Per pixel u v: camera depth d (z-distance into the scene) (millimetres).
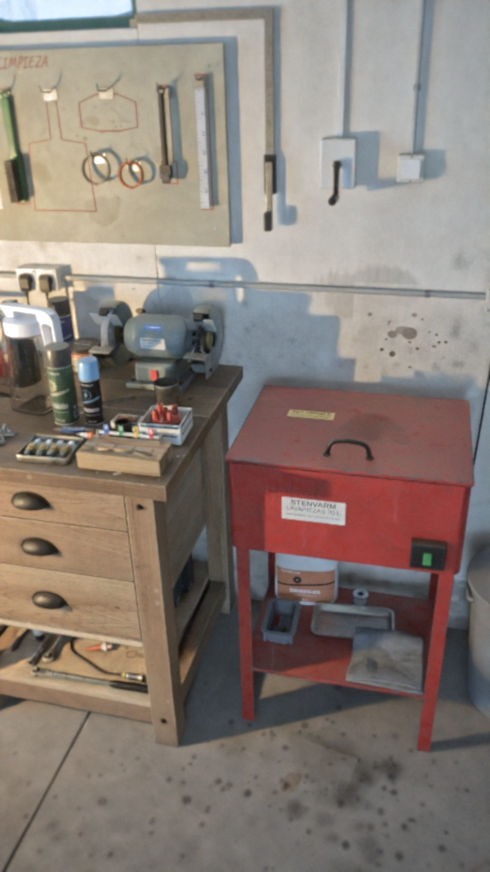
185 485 2129
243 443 1767
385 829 1816
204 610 2349
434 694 1910
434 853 1757
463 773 1951
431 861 1740
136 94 1869
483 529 2242
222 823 1843
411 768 1970
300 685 2241
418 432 1793
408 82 1733
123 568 1783
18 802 1909
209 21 1776
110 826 1843
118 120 1910
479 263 1884
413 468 1641
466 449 1712
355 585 2460
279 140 1865
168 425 1735
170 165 1899
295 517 1739
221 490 2303
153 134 1905
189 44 1784
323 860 1750
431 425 1825
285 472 1688
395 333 2024
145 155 1936
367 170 1847
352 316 2032
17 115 1969
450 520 1640
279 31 1750
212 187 1931
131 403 1967
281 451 1727
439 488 1610
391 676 1961
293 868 1735
